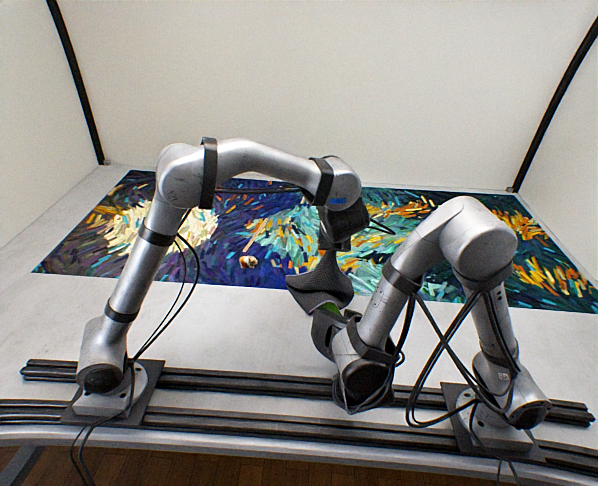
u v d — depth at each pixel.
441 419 0.599
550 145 1.333
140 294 0.582
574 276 1.099
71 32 1.289
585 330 0.935
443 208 0.432
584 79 1.219
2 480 1.165
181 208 0.503
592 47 1.214
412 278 0.439
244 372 0.756
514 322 0.944
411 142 1.431
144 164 1.548
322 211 0.608
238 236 1.186
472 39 1.229
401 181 1.525
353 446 0.681
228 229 1.215
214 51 1.290
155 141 1.488
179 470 1.390
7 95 1.086
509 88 1.307
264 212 1.311
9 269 1.018
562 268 1.127
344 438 0.668
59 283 0.983
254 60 1.298
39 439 0.717
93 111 1.435
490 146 1.425
